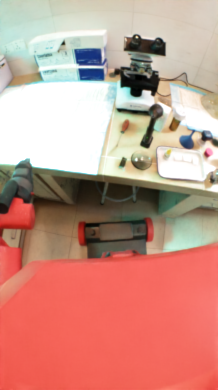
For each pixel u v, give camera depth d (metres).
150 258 0.066
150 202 1.466
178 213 1.222
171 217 1.405
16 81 0.806
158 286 0.051
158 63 0.697
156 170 0.597
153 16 0.423
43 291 0.050
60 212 1.446
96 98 0.708
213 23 0.347
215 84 0.705
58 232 1.394
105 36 0.536
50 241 1.370
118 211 1.445
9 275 0.291
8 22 0.416
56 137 0.642
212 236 1.356
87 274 0.059
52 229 1.401
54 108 0.692
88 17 0.468
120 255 0.654
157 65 0.712
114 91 0.723
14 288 0.052
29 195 0.425
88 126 0.655
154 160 0.609
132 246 1.194
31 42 0.521
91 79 0.753
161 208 1.343
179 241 1.356
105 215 1.436
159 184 0.601
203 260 0.059
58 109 0.692
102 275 0.058
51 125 0.660
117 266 0.062
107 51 0.674
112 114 0.678
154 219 1.419
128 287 0.052
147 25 0.481
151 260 0.064
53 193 1.187
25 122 0.676
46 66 0.683
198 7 0.296
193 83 0.760
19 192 0.390
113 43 0.619
